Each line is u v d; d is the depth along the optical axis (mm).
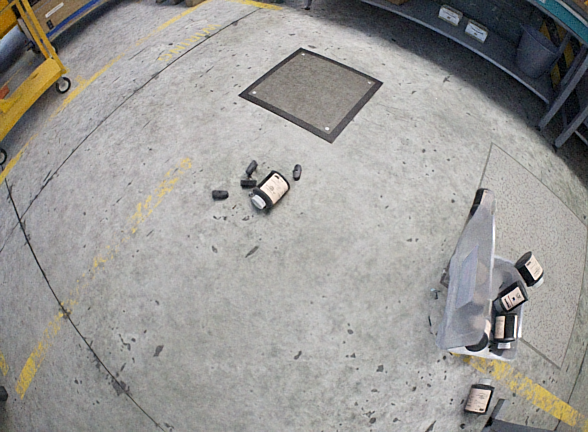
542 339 745
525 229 949
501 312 819
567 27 616
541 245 913
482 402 623
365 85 1286
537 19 1025
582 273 831
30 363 749
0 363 718
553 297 811
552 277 848
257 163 1090
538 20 1024
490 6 1238
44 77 1280
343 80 1302
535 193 1020
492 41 1302
